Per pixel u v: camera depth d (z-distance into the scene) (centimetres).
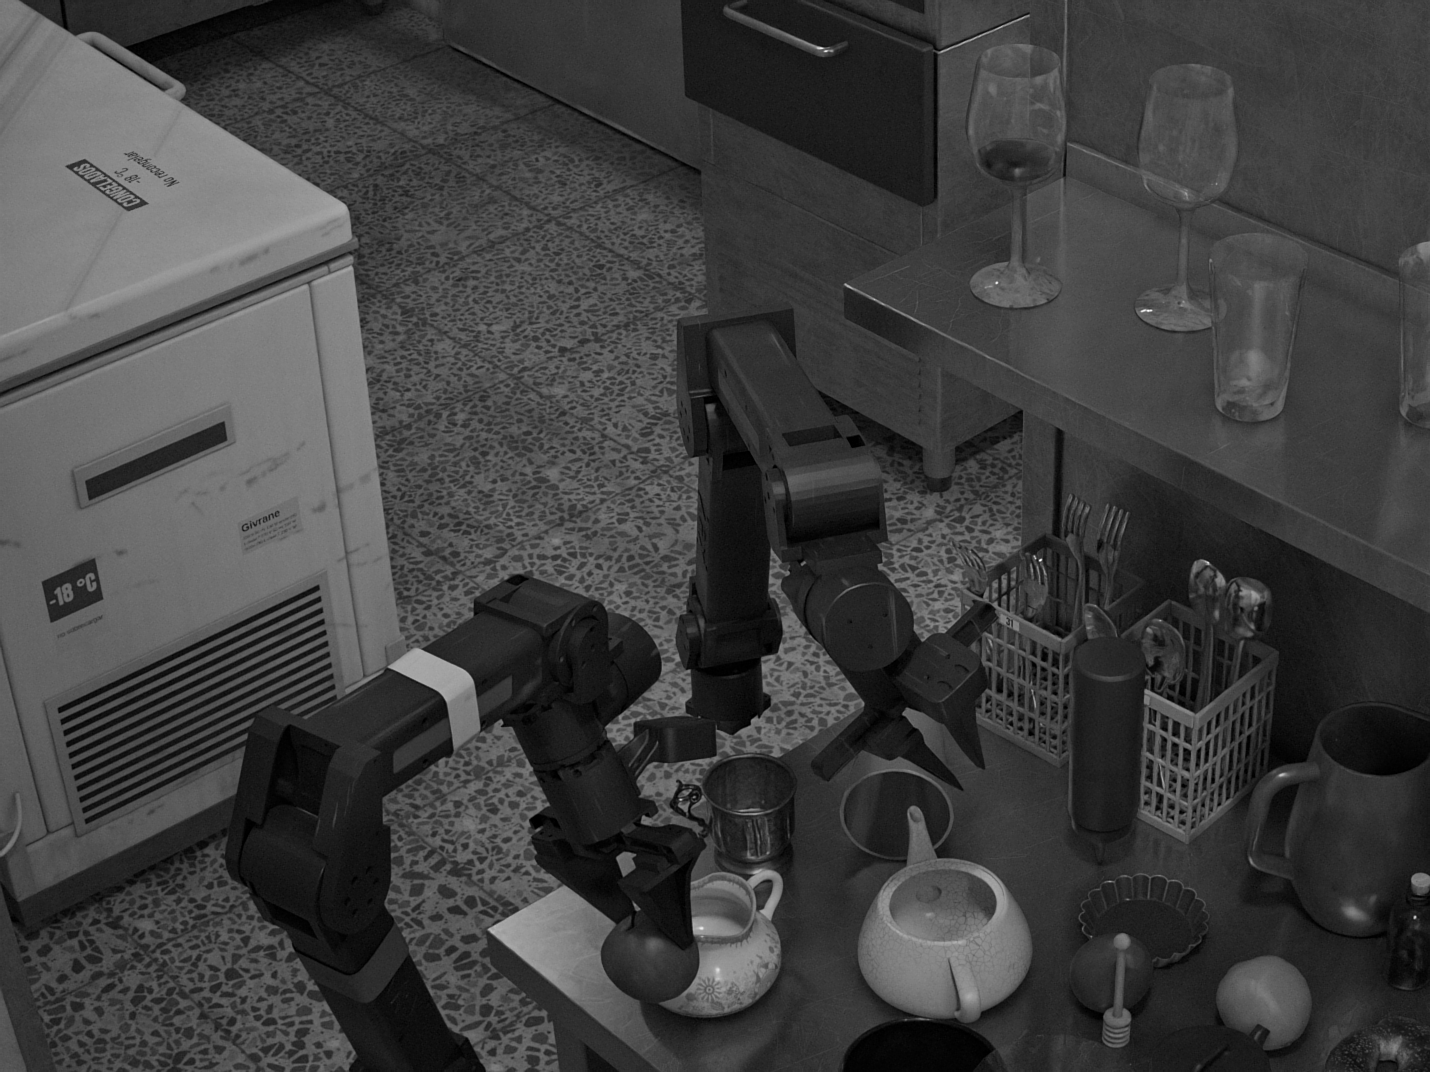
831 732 213.1
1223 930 190.4
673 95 495.2
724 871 196.1
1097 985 178.9
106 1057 281.6
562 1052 194.3
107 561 292.2
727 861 196.1
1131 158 203.2
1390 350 182.6
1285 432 172.9
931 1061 172.3
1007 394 181.8
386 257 466.7
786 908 192.9
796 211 397.3
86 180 309.8
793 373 180.9
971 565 208.8
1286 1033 175.6
